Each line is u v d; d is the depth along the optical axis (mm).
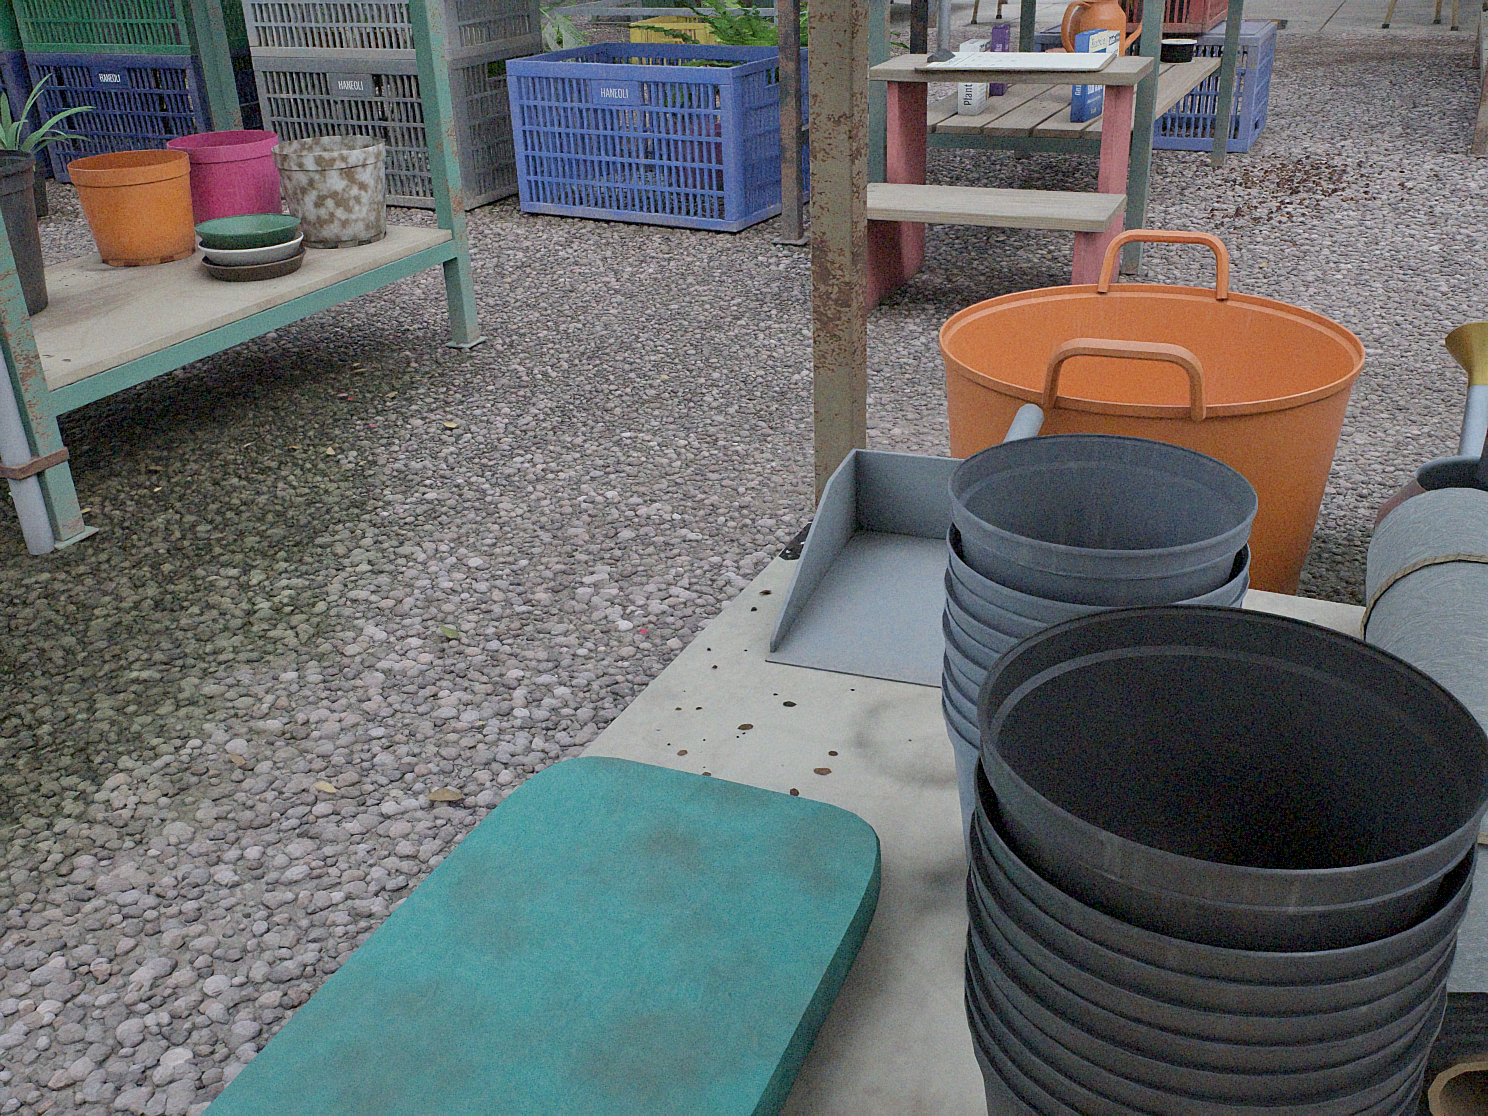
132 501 1848
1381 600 855
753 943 671
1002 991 442
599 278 2808
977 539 609
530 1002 640
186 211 2183
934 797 819
